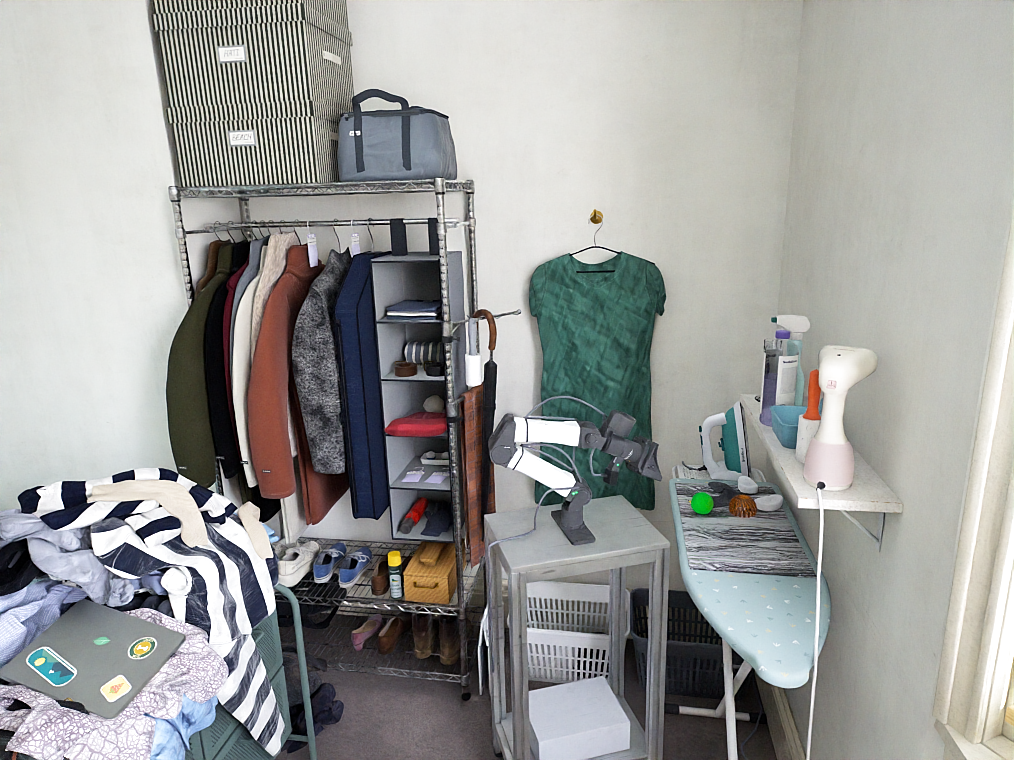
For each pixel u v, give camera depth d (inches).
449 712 96.15
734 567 68.13
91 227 92.72
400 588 96.89
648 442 74.38
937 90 47.00
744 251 92.83
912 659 49.31
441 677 103.16
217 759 69.20
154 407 98.55
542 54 90.81
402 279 96.60
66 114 89.05
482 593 113.52
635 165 92.40
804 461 58.51
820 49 75.92
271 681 79.56
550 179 94.84
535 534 75.50
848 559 63.28
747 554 70.49
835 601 66.92
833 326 68.94
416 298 96.97
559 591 109.72
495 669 84.57
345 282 84.69
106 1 84.23
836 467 52.61
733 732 74.64
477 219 98.09
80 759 51.08
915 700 48.76
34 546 61.35
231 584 68.88
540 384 102.97
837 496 52.36
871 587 57.43
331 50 86.70
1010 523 39.26
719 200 91.69
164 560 63.19
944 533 44.69
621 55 89.16
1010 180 37.86
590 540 73.18
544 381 98.67
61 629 60.26
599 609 110.35
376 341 87.10
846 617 63.64
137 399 98.70
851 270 63.82
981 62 41.29
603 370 96.66
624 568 85.74
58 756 50.16
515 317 100.91
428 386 100.22
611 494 102.54
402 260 83.82
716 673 95.51
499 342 102.37
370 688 101.34
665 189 92.53
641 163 92.19
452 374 85.85
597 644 97.23
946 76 45.73
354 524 115.35
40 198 92.91
